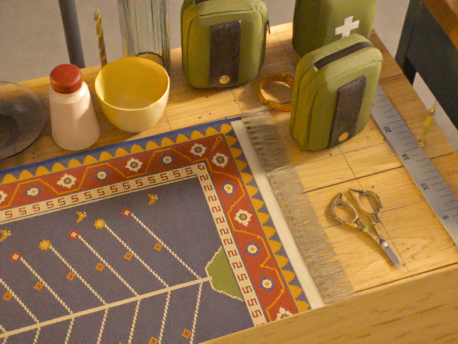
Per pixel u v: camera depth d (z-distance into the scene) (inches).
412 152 41.96
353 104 39.59
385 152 42.08
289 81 44.48
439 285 11.74
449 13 44.40
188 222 38.70
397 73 45.61
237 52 42.24
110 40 89.30
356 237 38.82
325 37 43.55
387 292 11.65
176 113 43.51
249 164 41.04
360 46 38.86
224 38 41.29
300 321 11.34
